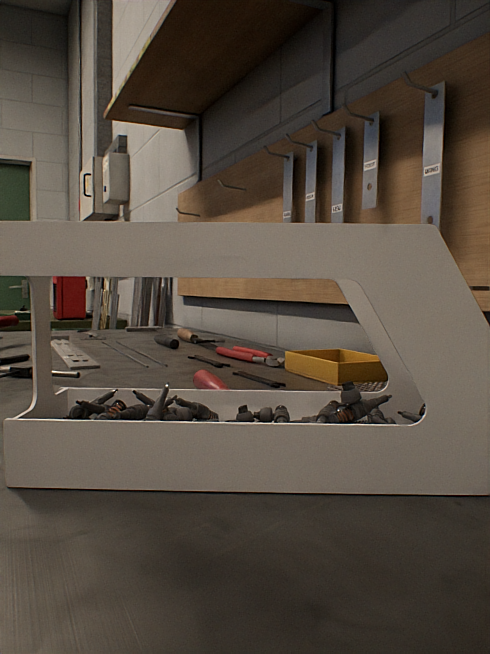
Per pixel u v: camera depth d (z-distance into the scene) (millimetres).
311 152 887
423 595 213
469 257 611
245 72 1171
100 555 242
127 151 2324
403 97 705
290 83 1017
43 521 276
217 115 1360
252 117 1173
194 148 1525
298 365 765
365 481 317
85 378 715
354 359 804
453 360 309
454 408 312
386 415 404
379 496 316
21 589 213
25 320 2246
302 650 179
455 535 265
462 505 303
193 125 1529
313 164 882
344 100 859
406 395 402
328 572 230
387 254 304
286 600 209
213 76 1195
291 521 280
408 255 303
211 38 1012
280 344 1076
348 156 820
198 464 318
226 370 799
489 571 231
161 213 1851
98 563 235
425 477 316
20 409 529
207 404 406
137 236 305
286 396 404
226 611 201
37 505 297
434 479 316
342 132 805
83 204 2719
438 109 628
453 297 305
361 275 305
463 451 314
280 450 316
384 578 225
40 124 4203
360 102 789
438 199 630
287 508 297
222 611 201
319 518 284
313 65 941
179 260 306
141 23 2060
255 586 218
